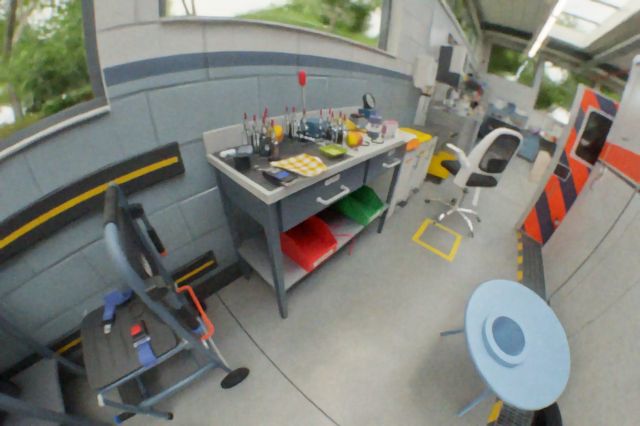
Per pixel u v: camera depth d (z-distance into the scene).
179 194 0.770
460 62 1.878
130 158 0.548
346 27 9.918
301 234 1.212
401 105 1.865
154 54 0.459
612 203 0.633
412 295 1.230
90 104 0.431
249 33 0.641
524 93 4.003
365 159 0.848
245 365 0.862
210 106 0.699
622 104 0.524
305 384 0.813
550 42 2.294
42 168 0.331
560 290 0.952
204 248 0.985
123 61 0.400
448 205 1.926
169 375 0.747
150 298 0.341
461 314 1.097
